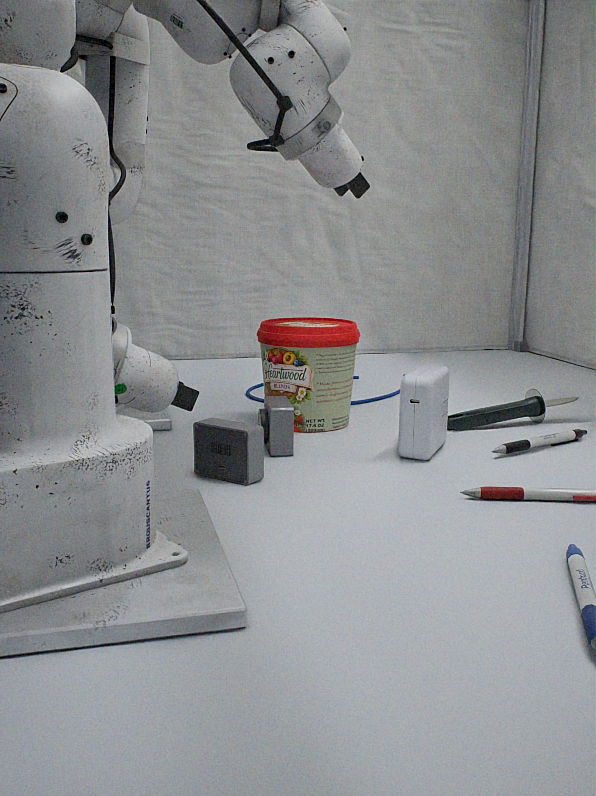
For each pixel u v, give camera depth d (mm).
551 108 1330
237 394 1024
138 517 450
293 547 518
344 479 665
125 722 330
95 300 431
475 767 303
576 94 1257
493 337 1459
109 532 431
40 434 423
